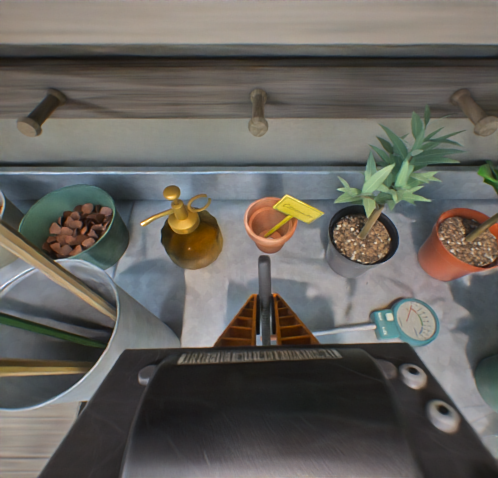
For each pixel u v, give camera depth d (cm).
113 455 6.0
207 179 43.6
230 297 39.9
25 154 43.4
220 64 28.2
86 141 41.2
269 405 5.0
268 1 8.2
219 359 6.2
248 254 43.2
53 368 15.1
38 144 41.7
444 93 30.3
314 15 8.5
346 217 38.4
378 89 29.8
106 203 42.8
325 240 44.5
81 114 32.4
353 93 30.2
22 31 8.8
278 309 15.2
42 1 8.2
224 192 46.4
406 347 9.0
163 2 8.2
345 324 38.1
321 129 39.5
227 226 45.7
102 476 5.6
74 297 25.9
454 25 8.7
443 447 6.0
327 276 41.5
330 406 5.0
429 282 41.1
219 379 5.5
